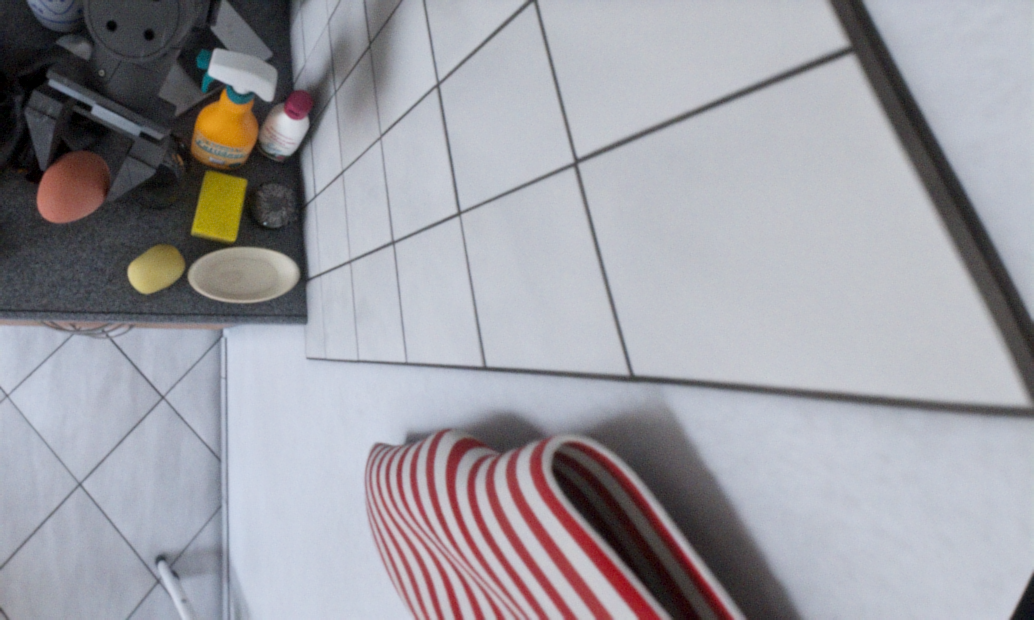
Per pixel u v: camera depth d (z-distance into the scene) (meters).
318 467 0.634
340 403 0.571
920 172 0.149
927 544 0.150
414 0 0.426
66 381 1.424
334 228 0.597
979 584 0.140
